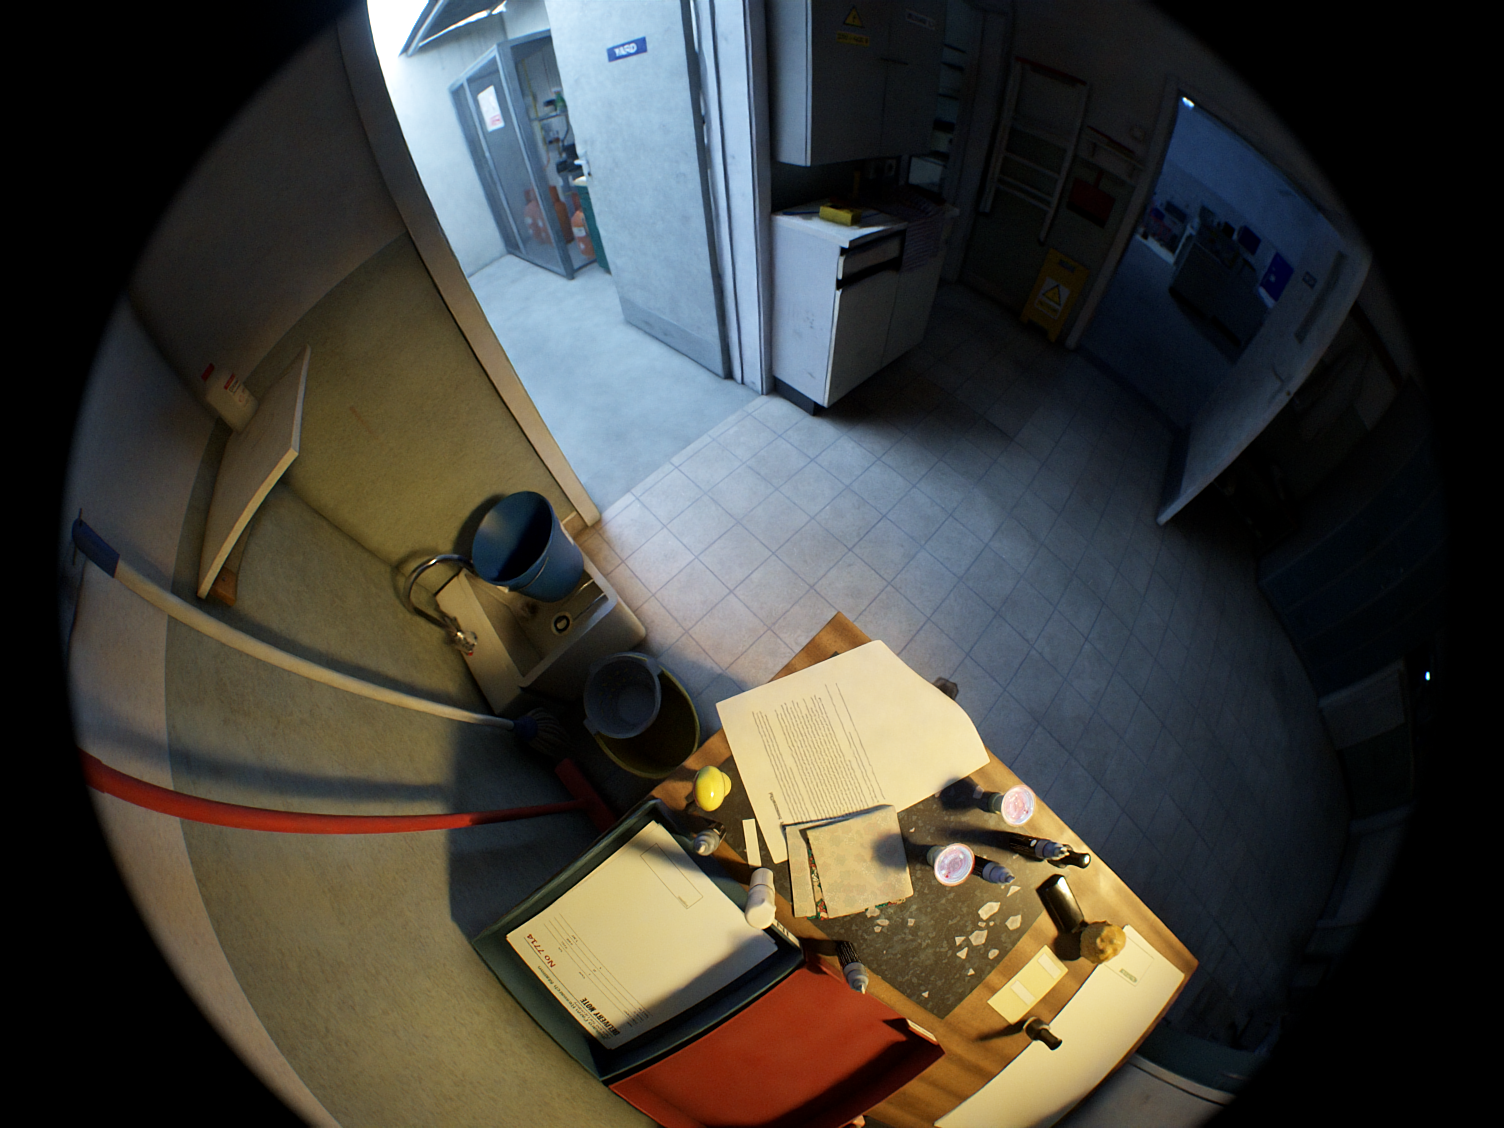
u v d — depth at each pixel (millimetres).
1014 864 414
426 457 921
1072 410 1846
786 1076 305
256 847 166
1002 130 1226
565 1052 302
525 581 969
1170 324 2469
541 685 1119
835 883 423
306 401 544
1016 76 856
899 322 1603
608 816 969
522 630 1412
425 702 632
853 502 1627
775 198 1091
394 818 366
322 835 280
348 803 364
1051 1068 243
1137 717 1219
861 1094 274
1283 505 1120
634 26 516
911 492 1639
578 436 1834
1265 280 2428
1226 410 1148
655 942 394
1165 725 1187
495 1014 286
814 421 1802
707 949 391
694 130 863
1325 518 815
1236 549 1479
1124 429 1805
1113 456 1721
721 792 402
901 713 505
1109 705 1253
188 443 242
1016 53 720
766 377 1785
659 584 1520
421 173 1724
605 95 854
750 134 822
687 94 739
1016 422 1797
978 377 1926
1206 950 670
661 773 1054
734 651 1415
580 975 369
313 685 436
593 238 2218
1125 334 2250
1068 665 1330
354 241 409
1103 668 1311
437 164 1765
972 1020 322
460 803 623
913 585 1482
